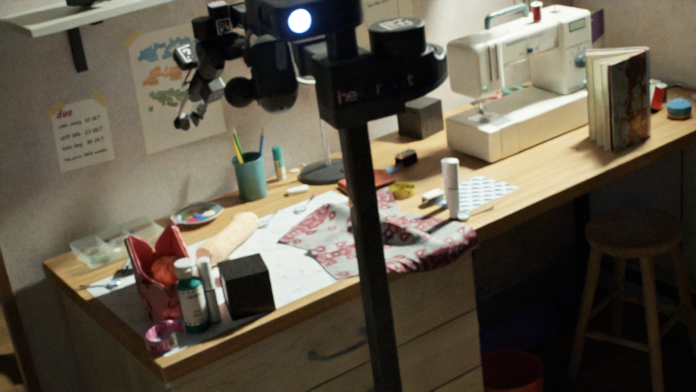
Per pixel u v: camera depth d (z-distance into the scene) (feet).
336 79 4.972
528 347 10.377
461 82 8.472
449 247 7.304
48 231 7.948
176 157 8.406
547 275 11.182
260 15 5.089
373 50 5.158
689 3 9.275
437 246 7.261
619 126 8.305
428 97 9.320
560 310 10.509
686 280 9.565
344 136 5.172
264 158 8.875
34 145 7.717
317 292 6.894
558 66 8.860
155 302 6.663
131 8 7.178
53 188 7.885
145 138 8.203
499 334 10.173
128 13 7.871
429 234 7.441
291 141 8.985
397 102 5.128
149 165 8.289
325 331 7.090
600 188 10.995
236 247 7.678
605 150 8.445
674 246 9.076
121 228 8.106
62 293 7.814
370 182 5.277
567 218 11.209
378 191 8.145
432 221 7.637
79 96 7.819
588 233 9.353
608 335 9.529
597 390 9.706
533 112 8.644
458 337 7.824
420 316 7.551
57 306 8.144
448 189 7.562
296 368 7.030
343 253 7.344
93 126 7.936
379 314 5.546
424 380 7.738
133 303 7.081
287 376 7.004
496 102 8.986
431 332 7.653
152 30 8.015
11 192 7.707
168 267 6.906
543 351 10.427
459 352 7.871
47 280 8.043
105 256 7.776
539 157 8.490
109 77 7.915
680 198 10.118
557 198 7.867
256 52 5.318
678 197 10.135
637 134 8.475
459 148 8.755
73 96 7.792
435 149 8.947
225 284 6.581
